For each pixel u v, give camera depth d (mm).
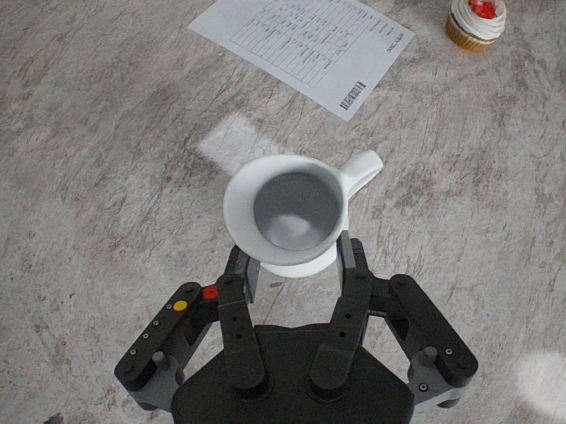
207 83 294
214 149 279
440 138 279
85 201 271
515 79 294
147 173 276
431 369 100
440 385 94
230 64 298
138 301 252
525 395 225
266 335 117
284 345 112
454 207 265
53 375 236
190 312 133
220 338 245
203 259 259
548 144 277
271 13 312
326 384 87
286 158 179
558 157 274
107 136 285
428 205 265
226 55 301
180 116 287
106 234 264
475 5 254
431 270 254
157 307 251
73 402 231
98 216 268
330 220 254
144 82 296
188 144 281
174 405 92
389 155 275
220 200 269
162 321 125
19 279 256
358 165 180
